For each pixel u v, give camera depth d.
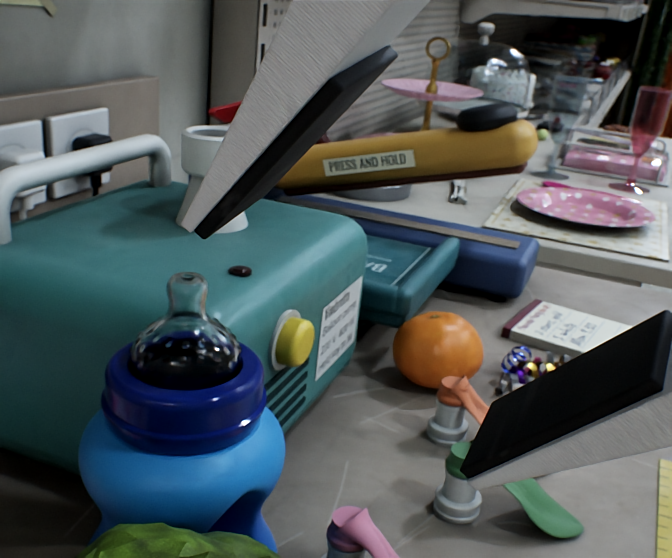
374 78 0.097
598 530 0.406
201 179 0.418
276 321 0.370
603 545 0.395
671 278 0.892
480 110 0.648
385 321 0.545
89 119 0.760
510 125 0.646
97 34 0.786
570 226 1.003
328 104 0.086
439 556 0.376
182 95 0.957
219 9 0.955
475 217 1.016
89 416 0.360
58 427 0.370
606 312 0.688
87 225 0.415
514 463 0.102
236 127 0.091
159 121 0.925
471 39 1.995
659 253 0.930
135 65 0.856
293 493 0.411
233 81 0.984
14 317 0.354
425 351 0.504
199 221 0.102
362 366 0.551
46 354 0.355
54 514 0.379
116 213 0.438
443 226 0.736
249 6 0.940
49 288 0.349
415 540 0.386
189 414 0.250
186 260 0.380
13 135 0.673
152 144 0.473
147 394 0.250
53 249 0.378
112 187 0.837
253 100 0.088
